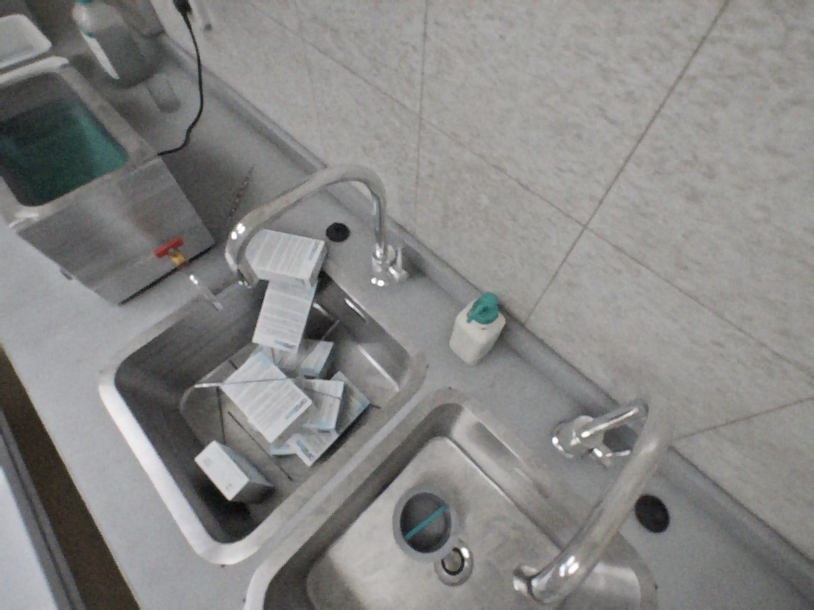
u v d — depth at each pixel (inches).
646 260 15.84
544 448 23.60
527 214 19.12
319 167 32.20
